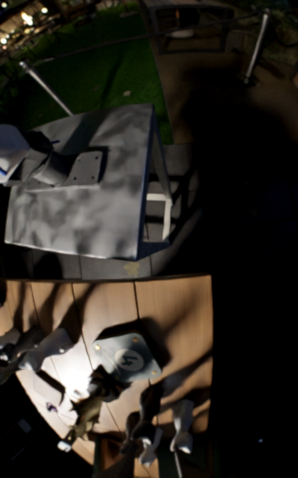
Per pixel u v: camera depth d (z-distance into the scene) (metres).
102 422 0.241
